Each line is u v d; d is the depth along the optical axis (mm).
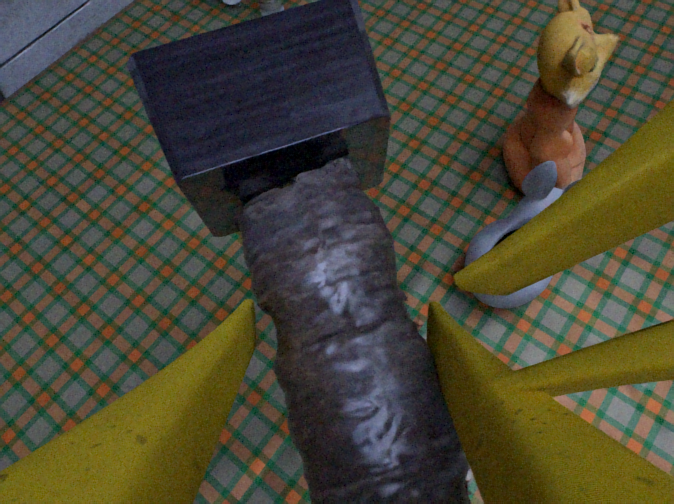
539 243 93
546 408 85
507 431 82
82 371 331
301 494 287
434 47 444
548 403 86
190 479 91
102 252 373
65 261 372
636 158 76
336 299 140
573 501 62
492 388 94
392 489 122
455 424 117
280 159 154
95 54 476
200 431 97
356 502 122
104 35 487
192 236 373
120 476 66
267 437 303
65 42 618
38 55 600
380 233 151
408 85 425
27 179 411
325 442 127
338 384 131
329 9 158
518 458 76
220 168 147
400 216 367
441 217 363
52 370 333
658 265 333
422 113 410
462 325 325
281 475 292
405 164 388
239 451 300
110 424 77
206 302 347
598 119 393
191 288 353
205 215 170
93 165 412
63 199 399
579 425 79
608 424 291
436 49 442
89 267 368
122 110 439
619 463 69
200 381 98
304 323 140
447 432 129
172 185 396
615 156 79
